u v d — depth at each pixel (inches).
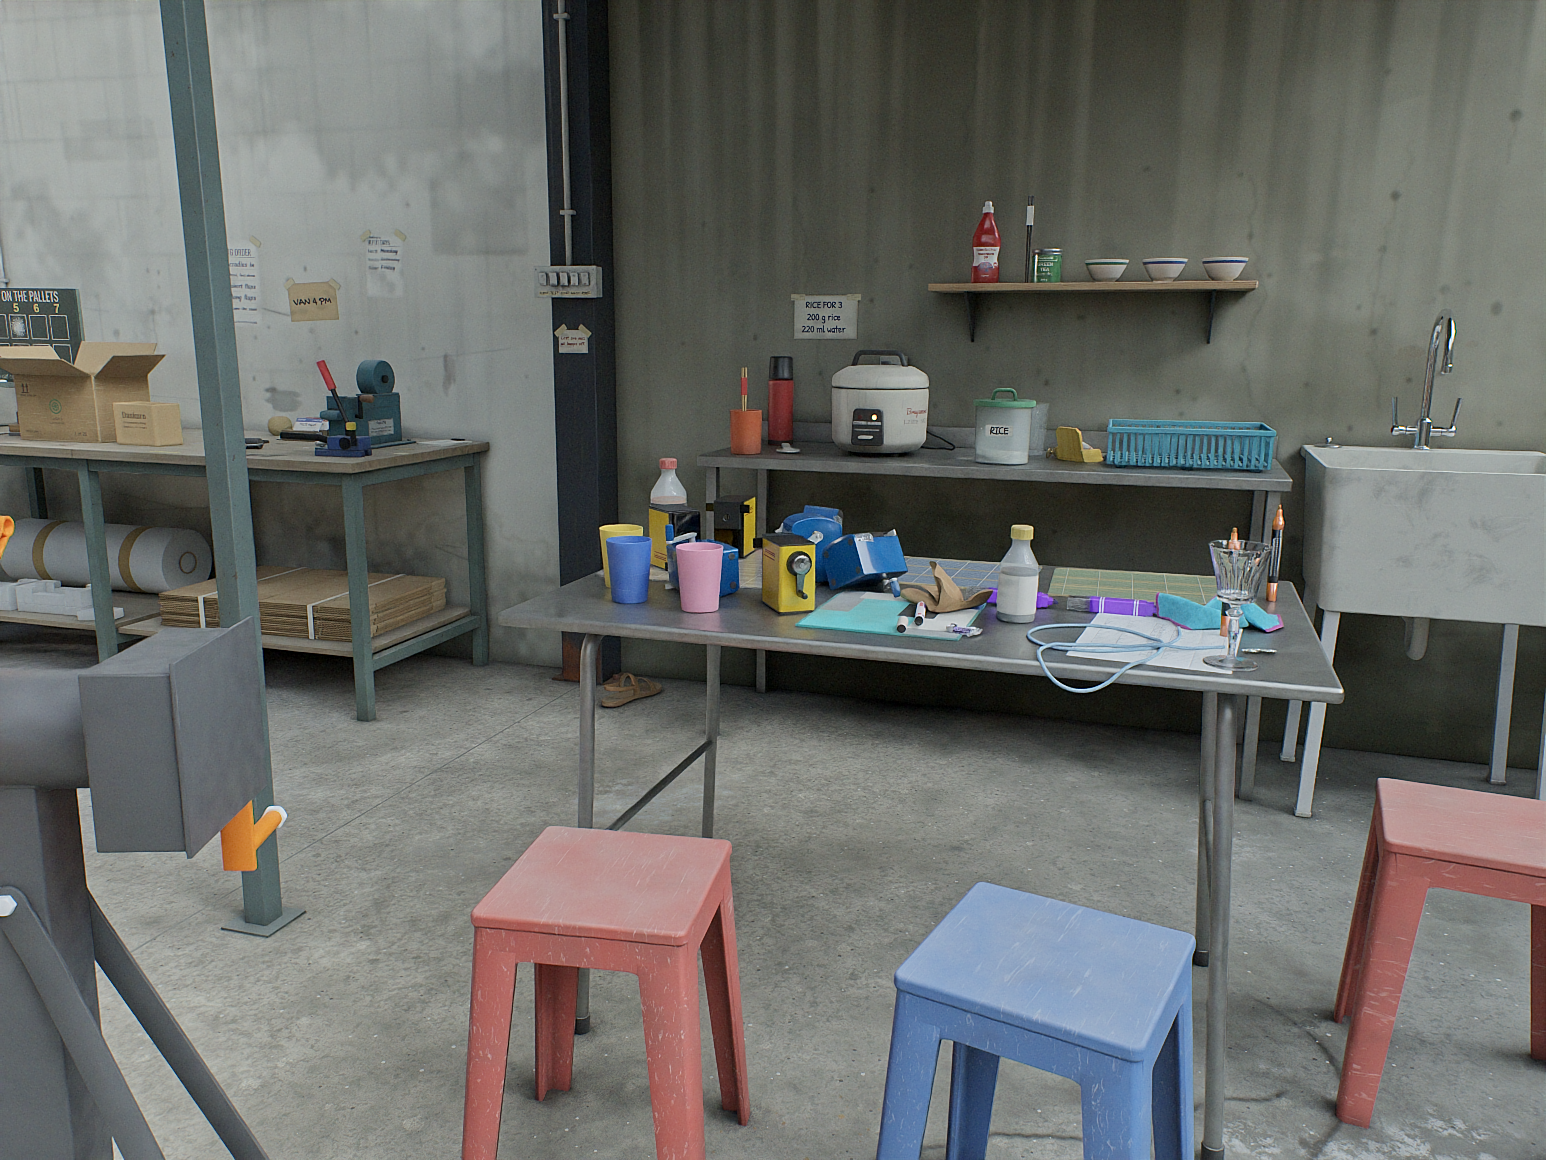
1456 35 119.59
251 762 45.24
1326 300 127.41
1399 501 107.66
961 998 52.40
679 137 145.72
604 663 157.08
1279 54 124.48
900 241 139.89
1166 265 125.88
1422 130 121.92
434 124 155.47
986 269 133.19
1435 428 124.27
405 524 168.71
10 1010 43.39
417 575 169.74
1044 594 75.74
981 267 133.25
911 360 142.14
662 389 152.72
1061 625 70.68
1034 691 145.24
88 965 45.40
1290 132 125.50
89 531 149.63
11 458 151.45
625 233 150.23
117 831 40.25
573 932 58.42
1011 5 131.42
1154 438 130.40
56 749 40.66
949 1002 52.71
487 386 160.45
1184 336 132.35
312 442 157.58
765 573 75.36
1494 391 124.33
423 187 157.70
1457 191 122.00
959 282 138.70
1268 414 131.25
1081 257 134.08
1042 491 140.33
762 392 148.65
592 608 74.58
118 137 170.94
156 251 172.75
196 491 178.92
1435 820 71.81
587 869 64.11
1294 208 126.70
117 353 162.04
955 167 136.42
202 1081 47.92
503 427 160.90
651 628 70.29
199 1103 48.27
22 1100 44.13
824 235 142.51
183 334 174.12
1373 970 70.28
